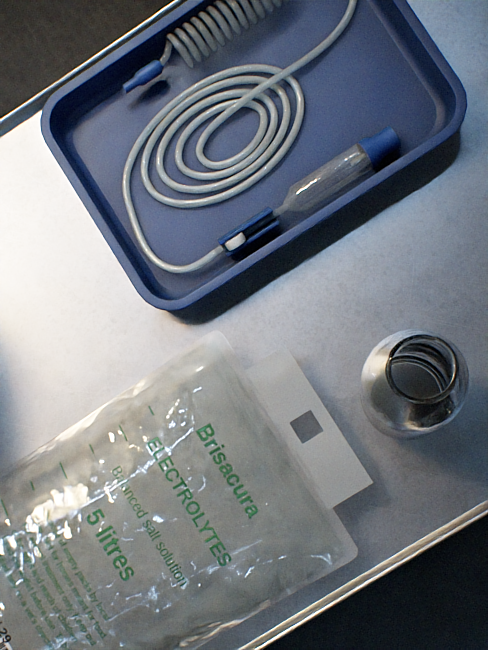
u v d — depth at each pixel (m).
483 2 0.933
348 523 0.914
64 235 0.973
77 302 0.966
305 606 0.914
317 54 0.947
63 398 0.961
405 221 0.927
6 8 1.945
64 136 0.972
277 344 0.935
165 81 0.966
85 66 0.971
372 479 0.914
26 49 1.933
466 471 0.903
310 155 0.941
